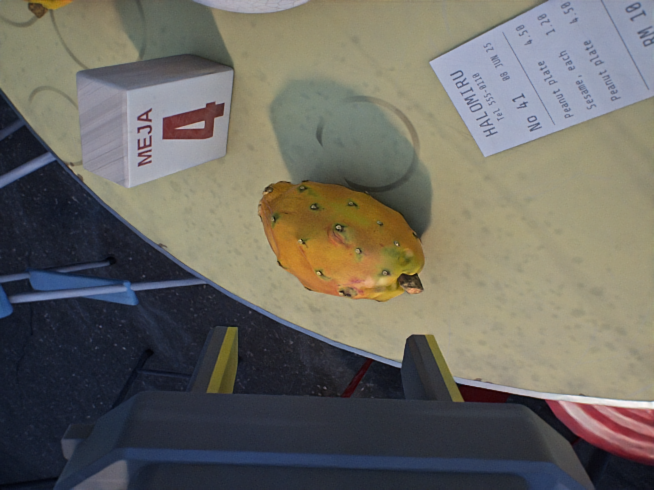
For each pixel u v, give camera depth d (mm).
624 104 258
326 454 136
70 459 148
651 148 261
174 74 331
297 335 1612
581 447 1294
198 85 341
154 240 483
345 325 414
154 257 1786
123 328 2085
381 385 1533
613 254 292
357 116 330
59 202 1915
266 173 385
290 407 151
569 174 285
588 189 283
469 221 325
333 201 318
